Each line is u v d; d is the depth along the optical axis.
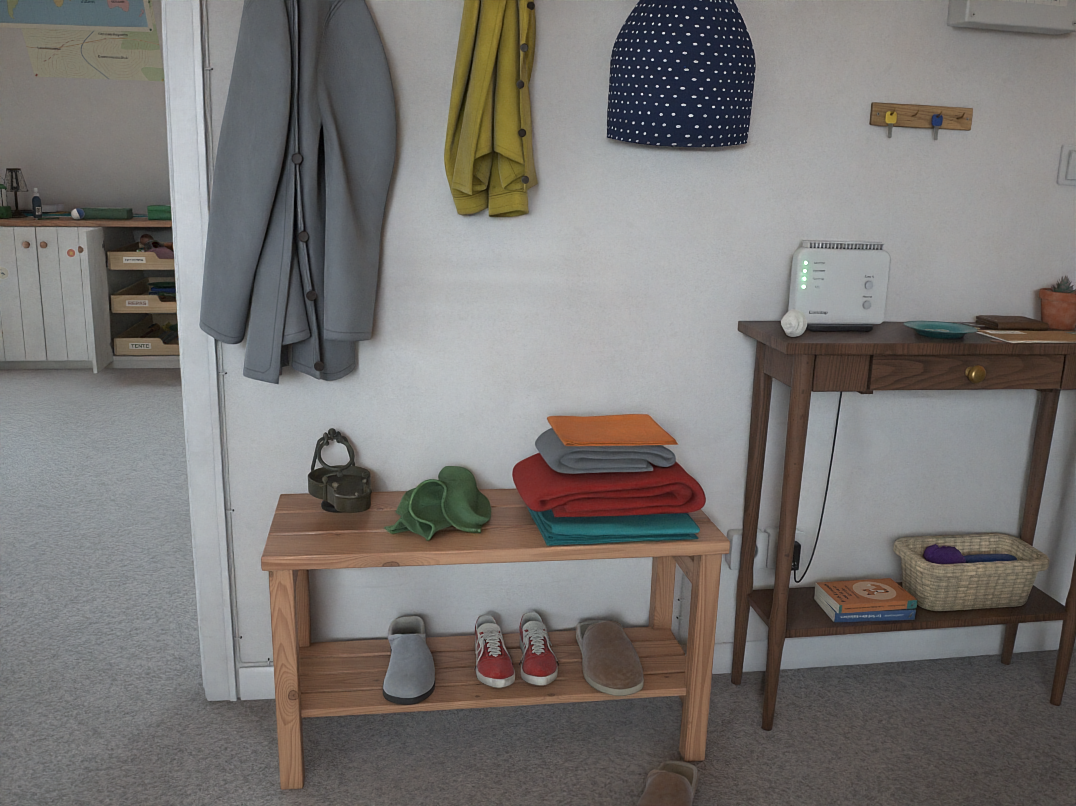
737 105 1.748
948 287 2.005
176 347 4.980
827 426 2.040
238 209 1.590
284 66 1.492
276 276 1.612
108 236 4.881
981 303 2.026
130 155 5.027
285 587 1.596
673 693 1.791
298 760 1.679
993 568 1.926
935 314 2.016
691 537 1.696
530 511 1.805
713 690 2.064
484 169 1.711
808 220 1.921
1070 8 1.825
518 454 1.946
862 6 1.832
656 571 1.988
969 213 1.972
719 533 1.729
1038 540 2.199
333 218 1.611
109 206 5.270
